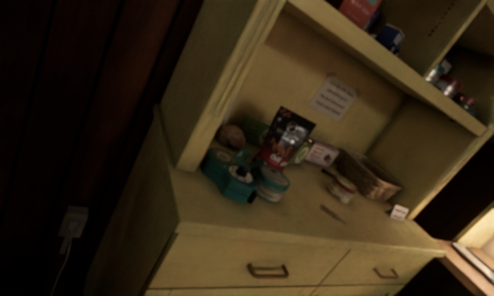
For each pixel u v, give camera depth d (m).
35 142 0.869
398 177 1.256
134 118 0.947
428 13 0.803
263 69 0.981
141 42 0.821
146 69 0.866
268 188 0.708
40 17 0.710
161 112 0.871
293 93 1.079
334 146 1.321
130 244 0.780
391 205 1.249
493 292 1.026
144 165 0.879
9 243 1.027
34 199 0.968
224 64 0.561
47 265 1.133
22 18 0.699
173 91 0.823
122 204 0.993
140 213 0.778
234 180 0.630
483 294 0.986
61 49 0.762
